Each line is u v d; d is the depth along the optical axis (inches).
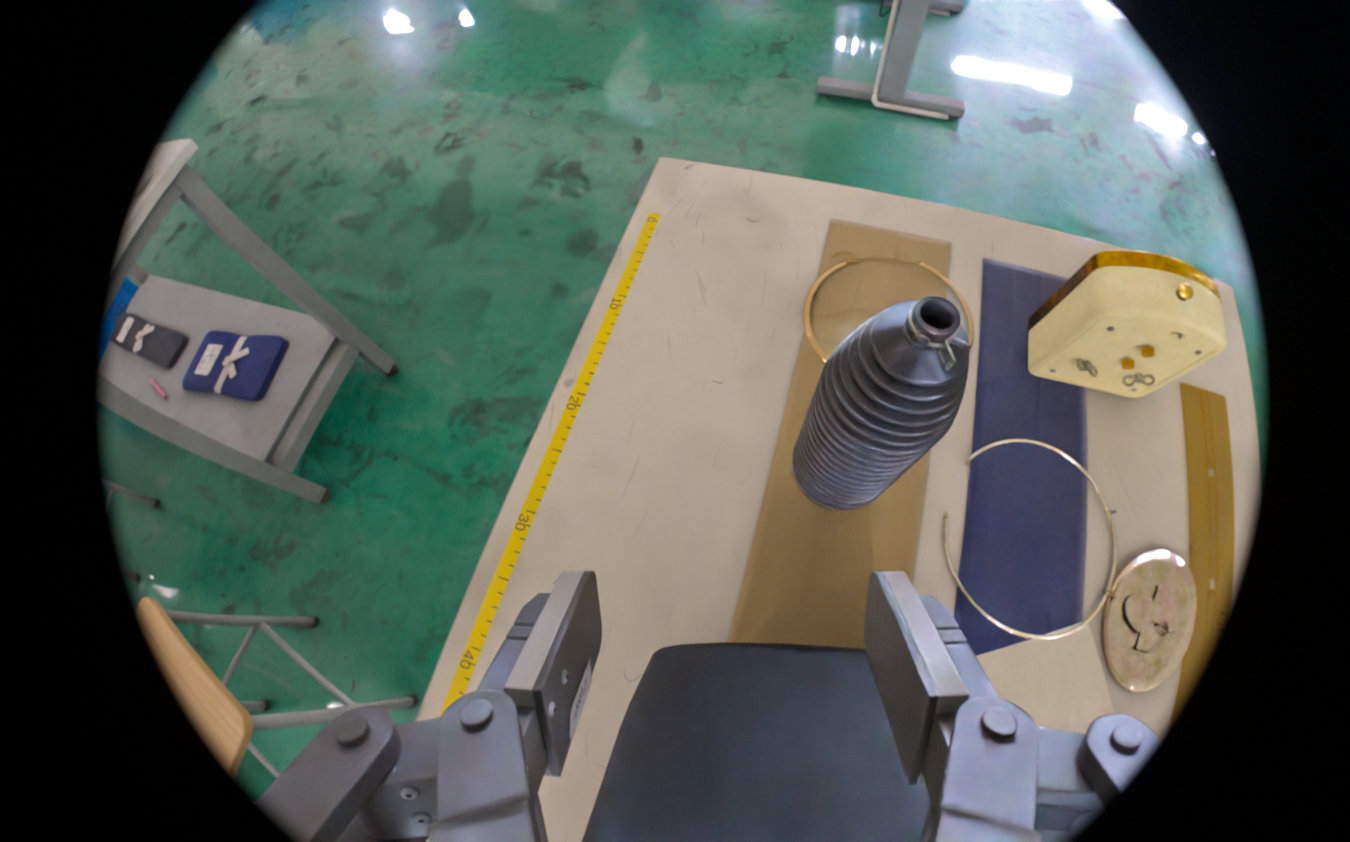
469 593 13.79
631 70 71.91
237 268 62.55
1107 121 61.64
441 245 60.03
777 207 18.73
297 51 88.74
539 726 3.24
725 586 13.37
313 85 80.95
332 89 79.24
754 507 14.18
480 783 2.46
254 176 71.18
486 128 69.01
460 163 66.25
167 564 45.56
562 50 76.04
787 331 16.47
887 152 60.75
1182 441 13.79
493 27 81.71
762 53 71.42
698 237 18.42
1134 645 11.64
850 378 8.66
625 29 77.19
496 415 49.74
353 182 67.12
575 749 11.97
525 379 51.18
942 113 63.37
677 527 14.11
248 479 49.00
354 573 44.14
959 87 65.59
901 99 62.87
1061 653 11.80
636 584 13.56
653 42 74.79
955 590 12.81
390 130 71.47
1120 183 56.62
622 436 15.39
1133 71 67.12
